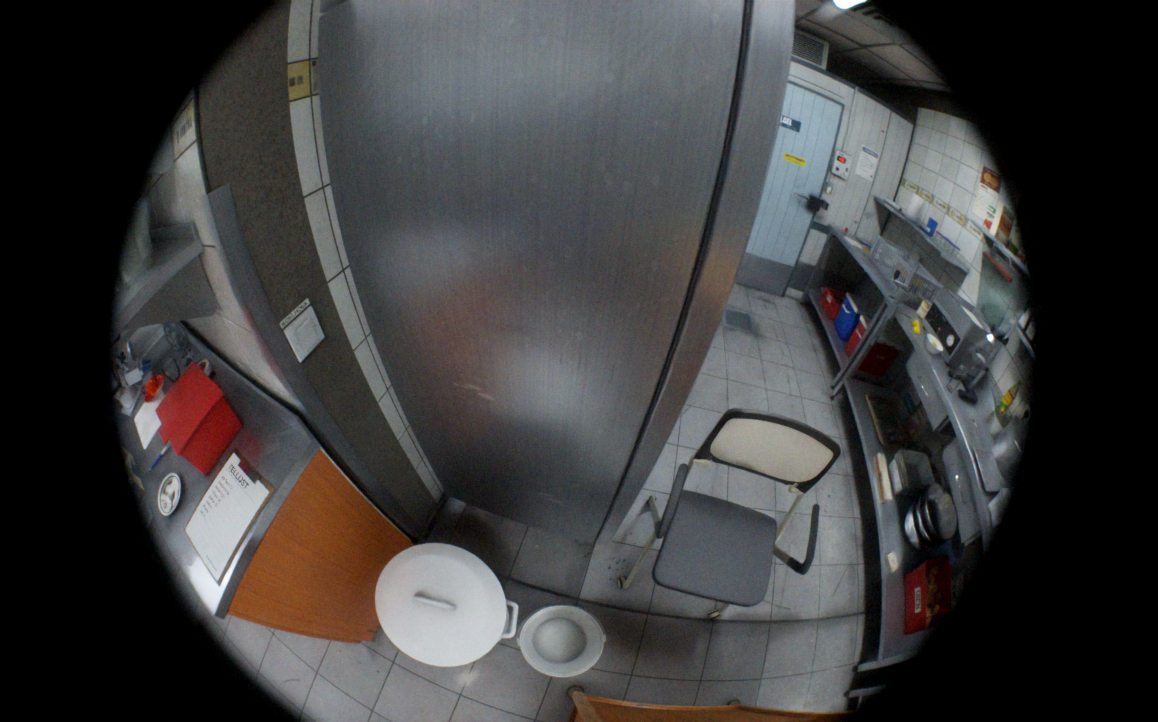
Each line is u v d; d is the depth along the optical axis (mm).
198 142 203
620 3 233
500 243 487
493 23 273
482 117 365
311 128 418
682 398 590
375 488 904
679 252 423
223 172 278
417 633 634
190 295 392
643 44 264
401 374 799
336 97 362
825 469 843
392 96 357
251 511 471
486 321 597
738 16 206
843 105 1672
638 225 416
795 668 808
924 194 1546
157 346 676
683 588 859
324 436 675
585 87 315
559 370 625
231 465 533
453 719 688
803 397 2069
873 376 1981
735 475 1636
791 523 1401
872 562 1132
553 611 988
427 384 788
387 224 514
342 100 366
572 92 323
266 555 469
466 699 774
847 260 2597
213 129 219
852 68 1838
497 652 960
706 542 966
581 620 1015
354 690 667
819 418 1930
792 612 1038
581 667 813
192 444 440
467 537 1336
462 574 793
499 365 663
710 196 364
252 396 694
